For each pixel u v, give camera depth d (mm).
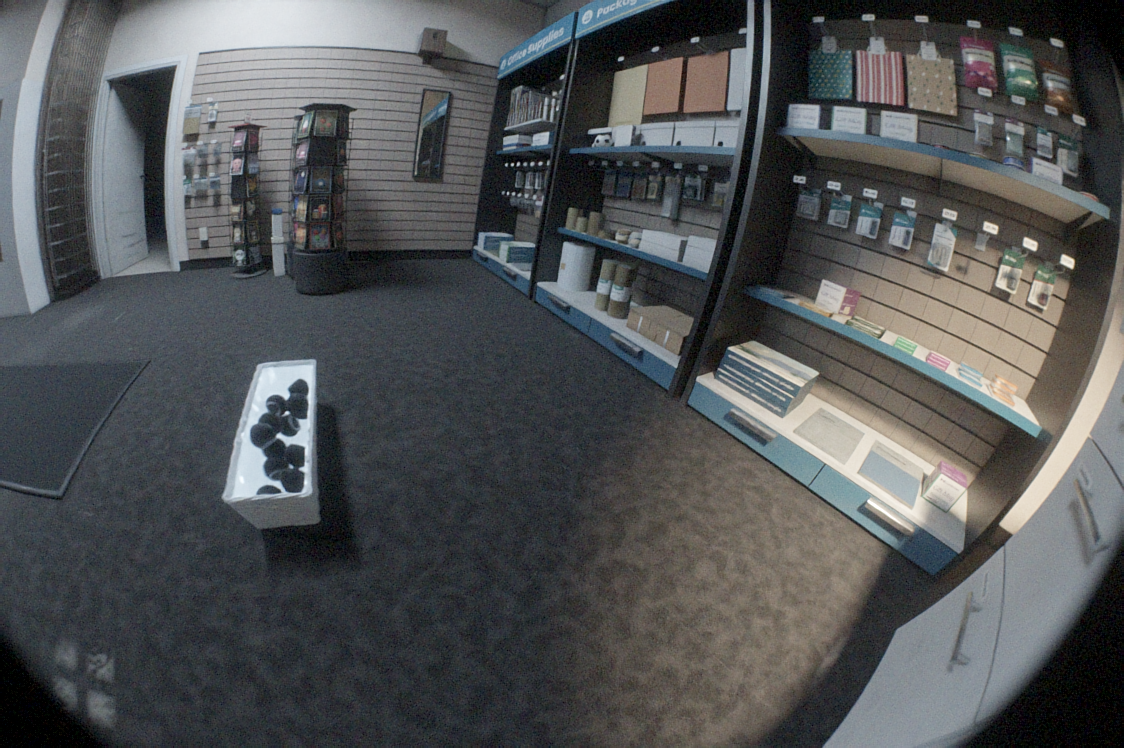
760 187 1023
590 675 372
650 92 1713
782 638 381
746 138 1006
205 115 1770
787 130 922
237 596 367
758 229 1104
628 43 1861
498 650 420
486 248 3207
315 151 1722
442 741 214
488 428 1095
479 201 3240
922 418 731
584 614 512
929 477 561
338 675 295
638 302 2115
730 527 733
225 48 1587
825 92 897
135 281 1769
